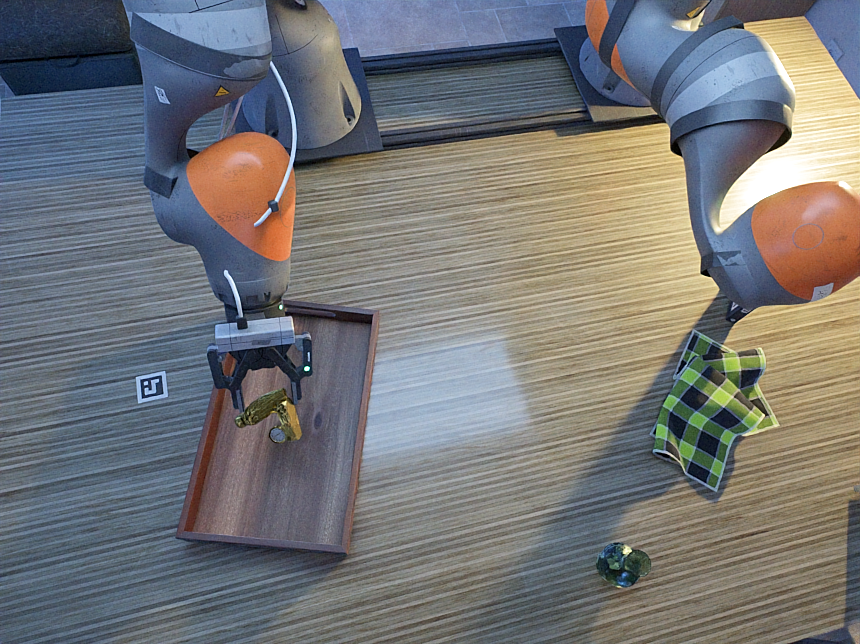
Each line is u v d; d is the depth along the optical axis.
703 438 1.070
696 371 1.092
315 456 0.981
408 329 1.108
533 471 1.024
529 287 1.169
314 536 0.932
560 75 1.406
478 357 1.099
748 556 1.000
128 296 1.083
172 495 0.955
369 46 2.532
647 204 1.277
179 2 0.561
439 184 1.248
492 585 0.945
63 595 0.886
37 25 1.836
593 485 1.024
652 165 1.322
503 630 0.921
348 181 1.230
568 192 1.271
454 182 1.254
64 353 1.031
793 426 1.102
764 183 1.330
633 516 1.009
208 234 0.689
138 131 1.230
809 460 1.078
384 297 1.130
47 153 1.189
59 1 1.883
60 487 0.945
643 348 1.138
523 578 0.953
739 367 1.110
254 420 0.846
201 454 0.926
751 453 1.073
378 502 0.979
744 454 1.071
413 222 1.204
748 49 0.692
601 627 0.936
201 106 0.636
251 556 0.930
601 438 1.058
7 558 0.899
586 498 1.014
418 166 1.262
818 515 1.040
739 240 0.686
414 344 1.097
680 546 0.996
